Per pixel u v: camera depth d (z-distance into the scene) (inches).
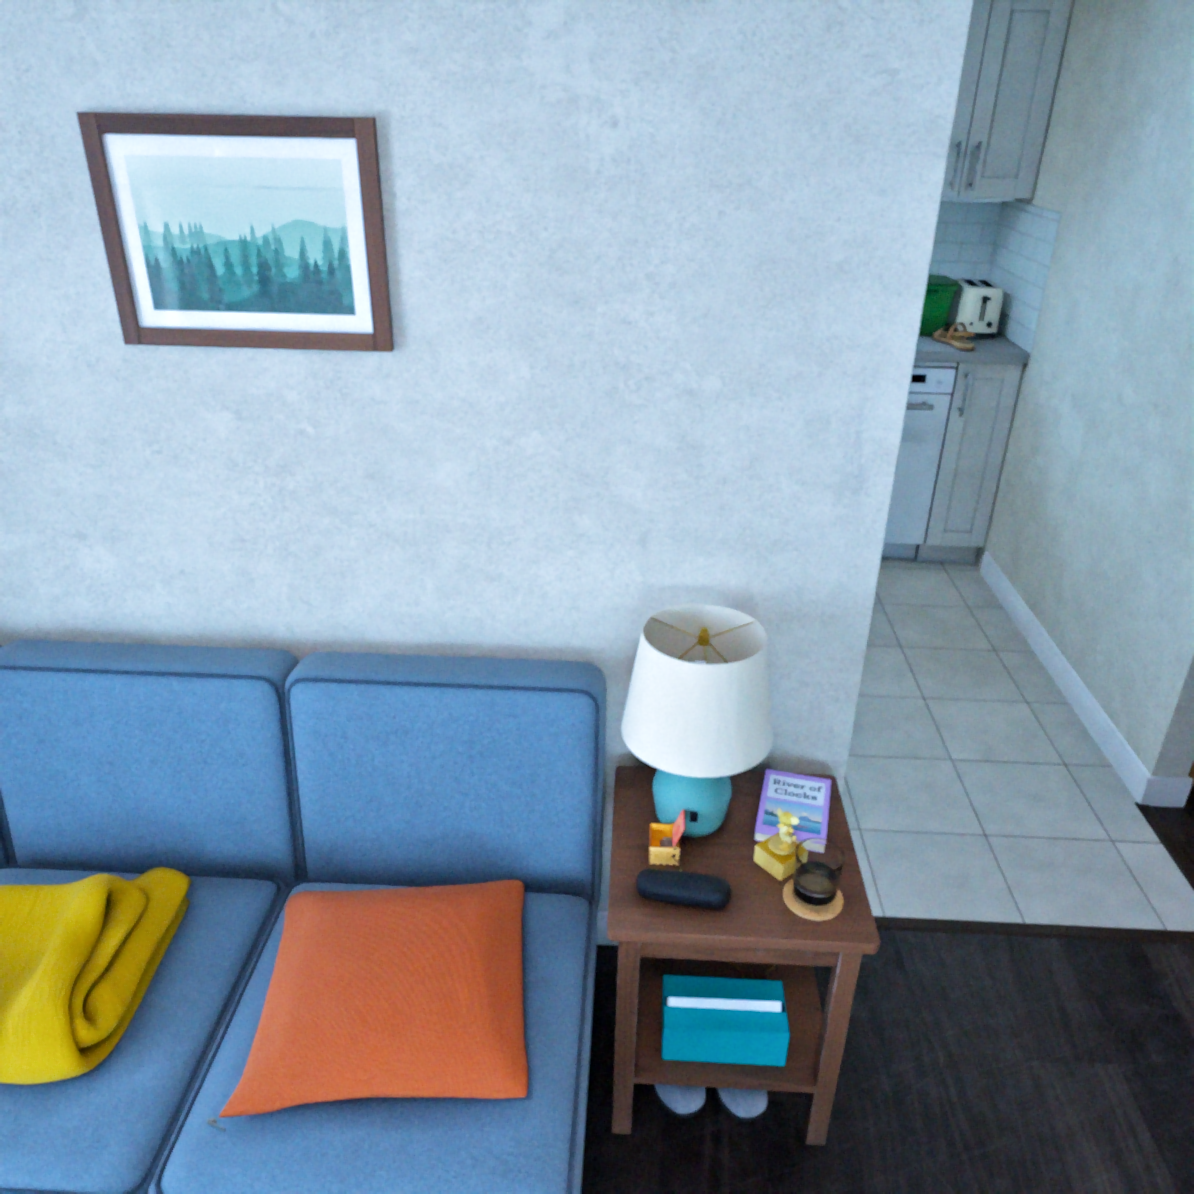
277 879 72.93
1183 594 101.32
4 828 75.38
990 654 136.37
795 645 73.96
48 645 72.80
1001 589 150.33
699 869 67.03
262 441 68.52
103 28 57.17
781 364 64.23
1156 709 105.69
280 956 61.64
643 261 61.68
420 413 67.01
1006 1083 77.00
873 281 61.54
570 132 58.48
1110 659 116.24
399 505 70.26
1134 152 114.98
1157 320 108.44
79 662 70.32
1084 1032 81.32
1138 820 105.40
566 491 69.12
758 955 63.67
